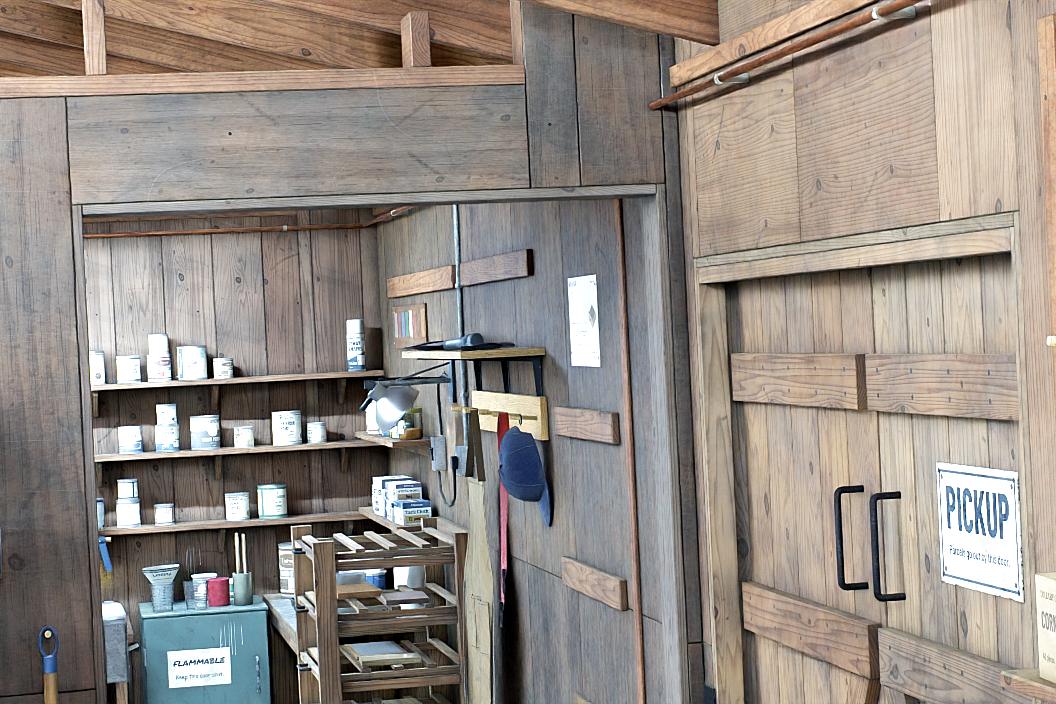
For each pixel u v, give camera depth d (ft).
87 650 14.015
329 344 28.621
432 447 24.398
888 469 12.039
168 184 14.109
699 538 14.753
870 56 11.266
